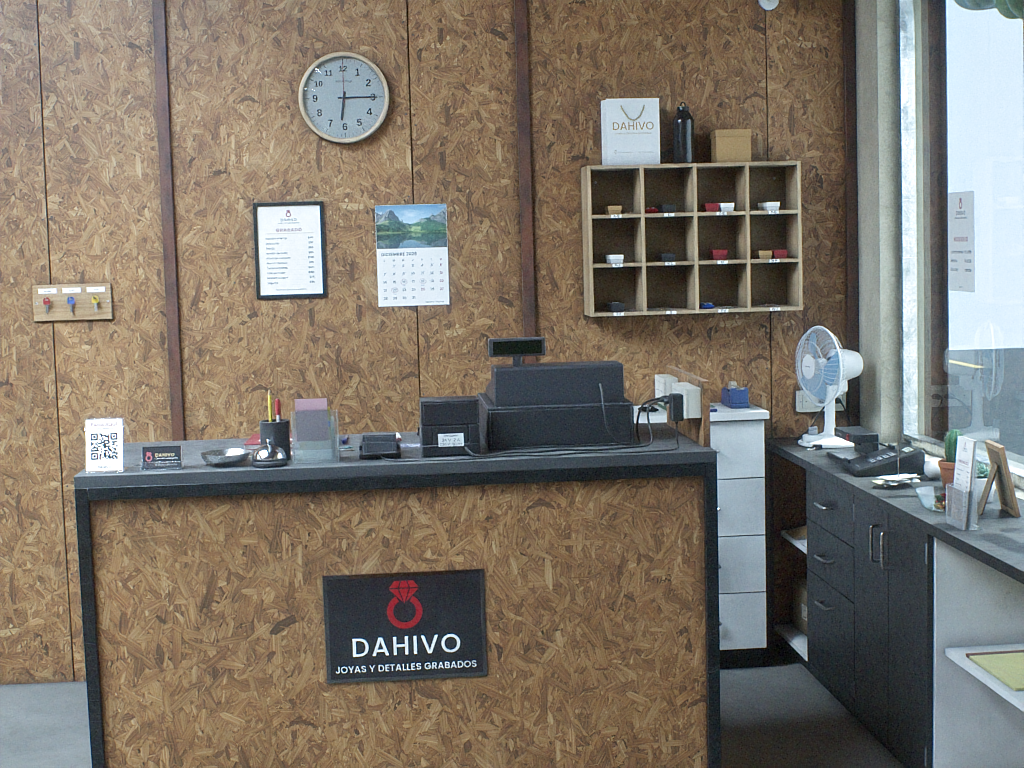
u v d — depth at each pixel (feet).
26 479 16.881
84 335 16.793
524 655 11.978
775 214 17.284
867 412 17.250
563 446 12.349
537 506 11.879
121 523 11.626
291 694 11.854
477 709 11.987
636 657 12.054
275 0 16.636
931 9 16.723
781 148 17.243
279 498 11.708
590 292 16.682
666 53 17.038
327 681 11.868
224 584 11.733
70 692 16.714
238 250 16.848
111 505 11.607
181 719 11.800
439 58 16.837
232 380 16.972
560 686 12.025
